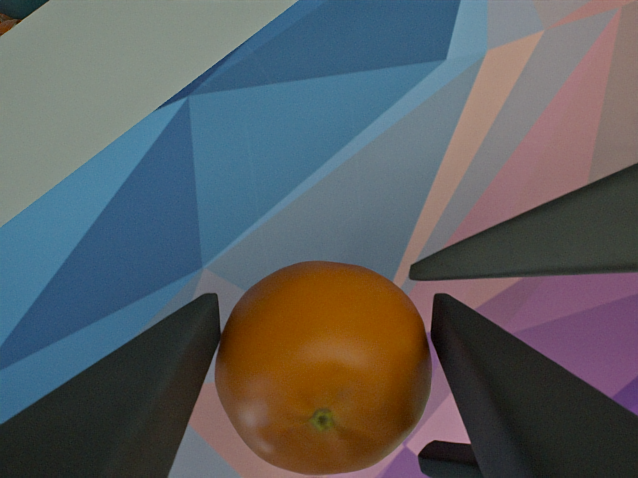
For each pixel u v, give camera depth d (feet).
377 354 0.396
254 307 0.422
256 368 0.396
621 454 0.250
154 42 1.124
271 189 1.094
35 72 1.113
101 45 1.121
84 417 0.280
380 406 0.399
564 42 1.134
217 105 1.108
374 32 1.128
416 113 1.114
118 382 0.316
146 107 1.110
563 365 1.072
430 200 1.098
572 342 1.076
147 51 1.121
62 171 1.095
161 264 1.076
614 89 1.127
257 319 0.410
